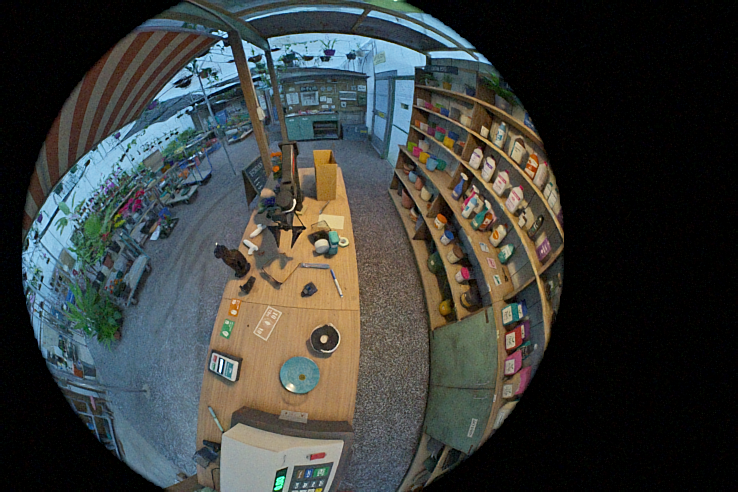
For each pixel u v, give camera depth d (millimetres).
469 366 416
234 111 8326
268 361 519
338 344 488
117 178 3798
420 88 833
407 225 1771
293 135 4174
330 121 3971
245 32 384
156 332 1487
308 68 2624
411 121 1270
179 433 667
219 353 517
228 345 570
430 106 836
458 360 550
